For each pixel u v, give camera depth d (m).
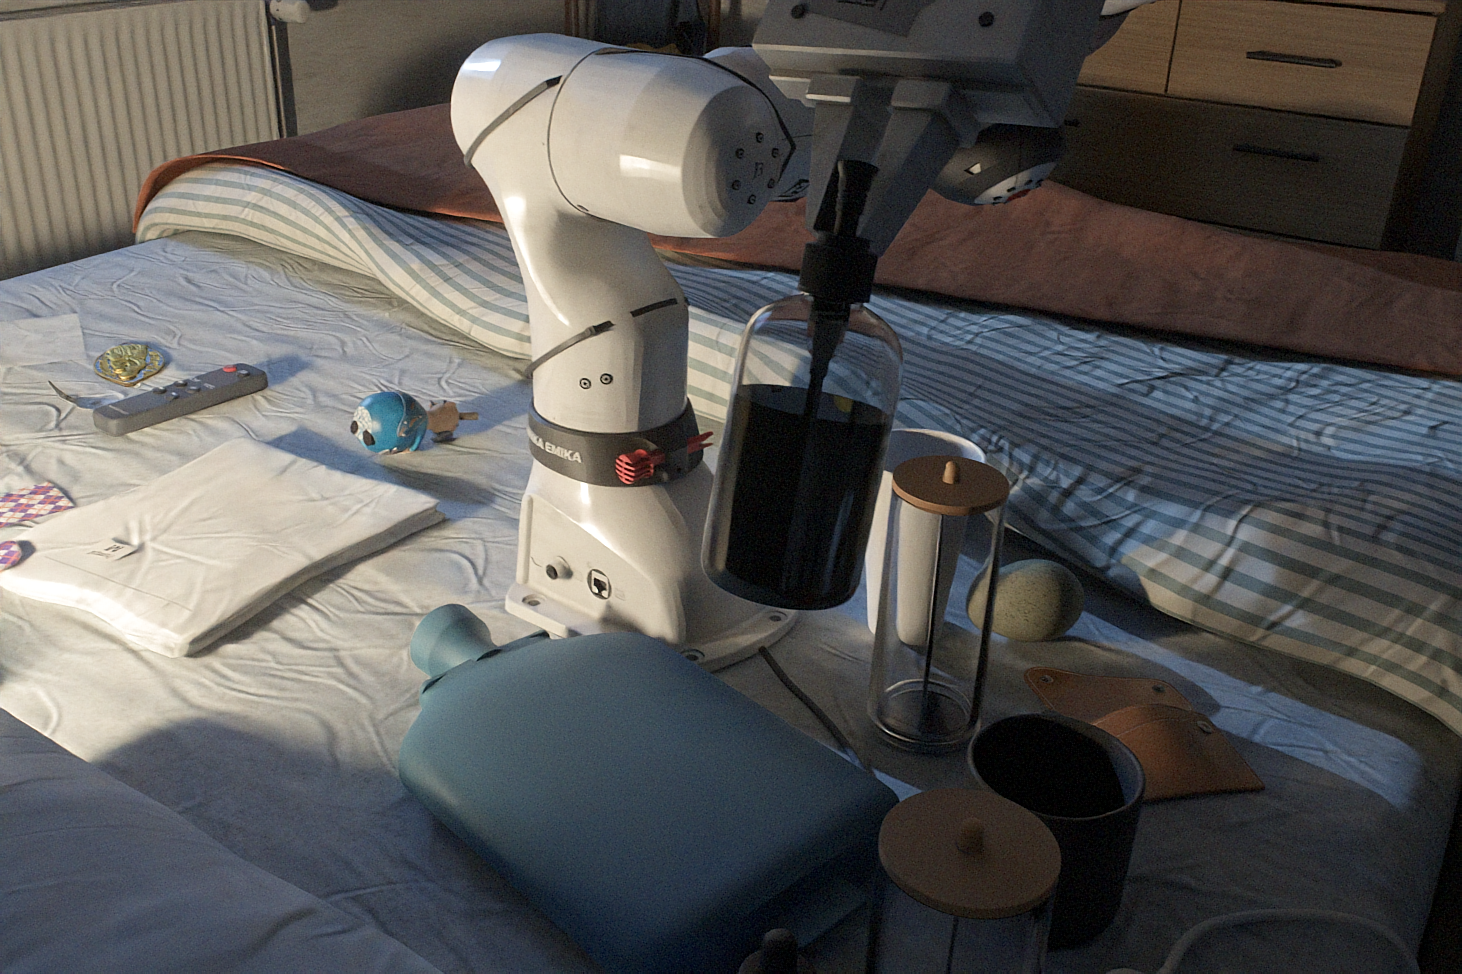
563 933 0.742
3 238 2.495
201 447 1.254
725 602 0.980
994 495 0.829
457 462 1.243
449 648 0.909
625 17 3.546
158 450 1.246
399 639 0.986
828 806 0.760
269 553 1.050
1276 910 0.768
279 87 2.947
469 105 0.943
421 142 1.994
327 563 1.063
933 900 0.524
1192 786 0.863
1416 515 1.028
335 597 1.032
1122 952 0.746
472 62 0.953
